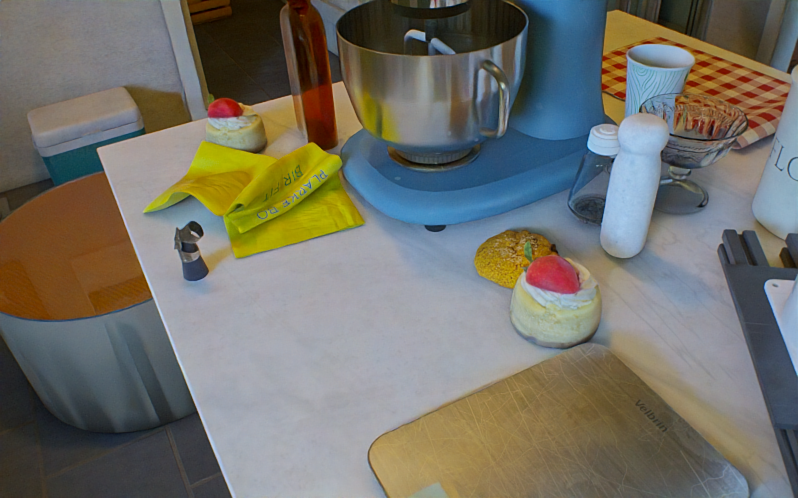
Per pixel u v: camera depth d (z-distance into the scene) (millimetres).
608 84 962
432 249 678
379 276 648
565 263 552
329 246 691
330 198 750
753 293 550
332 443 495
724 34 3102
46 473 1522
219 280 655
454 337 577
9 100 2401
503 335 576
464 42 781
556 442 465
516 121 799
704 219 697
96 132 2281
